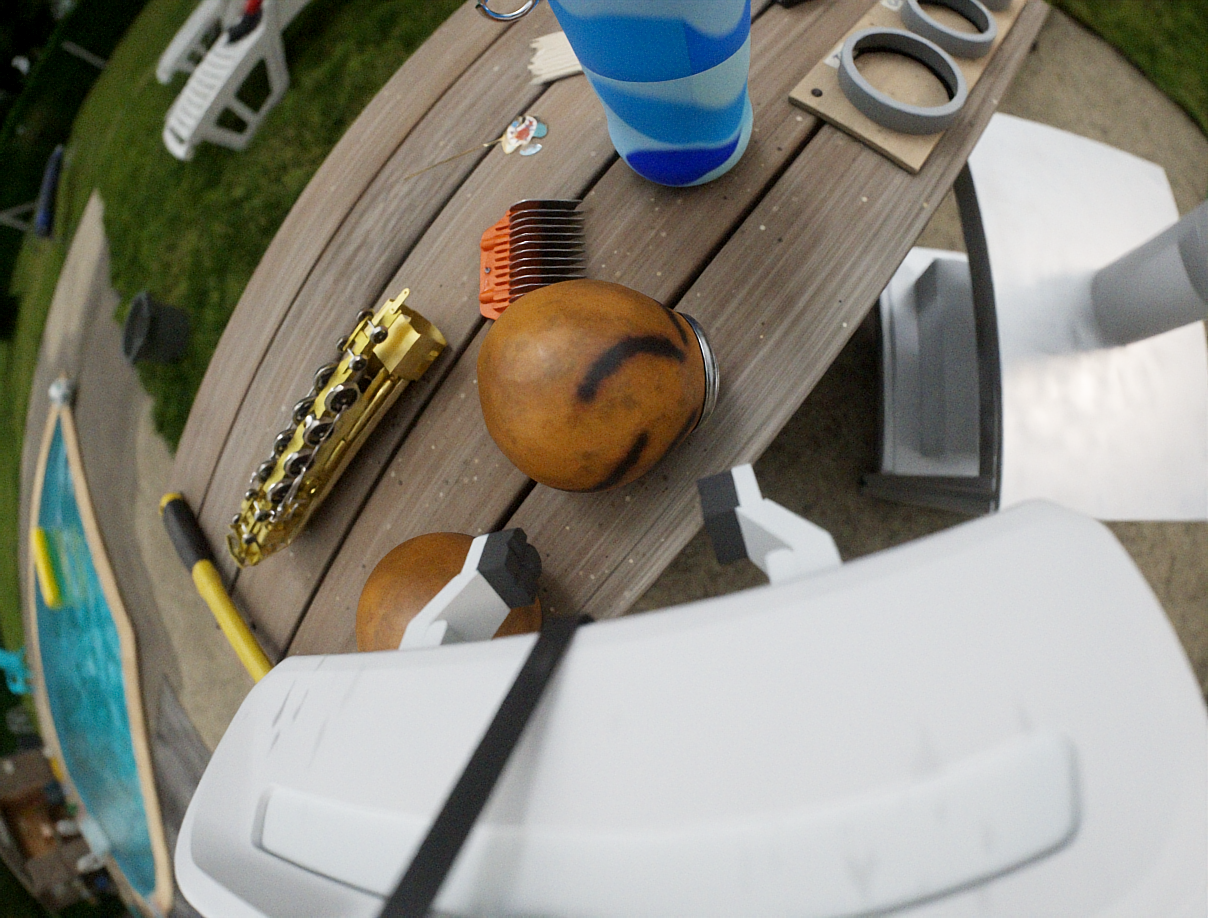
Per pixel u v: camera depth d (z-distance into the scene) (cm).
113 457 175.0
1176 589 58.2
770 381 21.5
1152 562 61.8
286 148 136.7
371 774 6.8
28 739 391.1
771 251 21.5
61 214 320.6
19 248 589.2
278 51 125.1
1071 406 31.8
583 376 14.8
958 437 58.6
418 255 27.1
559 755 6.2
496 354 15.5
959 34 15.9
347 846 5.8
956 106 16.4
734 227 22.9
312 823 6.3
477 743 6.1
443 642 10.3
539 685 7.0
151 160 191.0
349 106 129.4
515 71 26.0
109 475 177.0
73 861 288.8
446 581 17.1
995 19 16.3
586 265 24.0
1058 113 67.9
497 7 27.0
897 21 18.5
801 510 88.0
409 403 26.7
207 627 140.4
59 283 271.0
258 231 133.9
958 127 18.5
